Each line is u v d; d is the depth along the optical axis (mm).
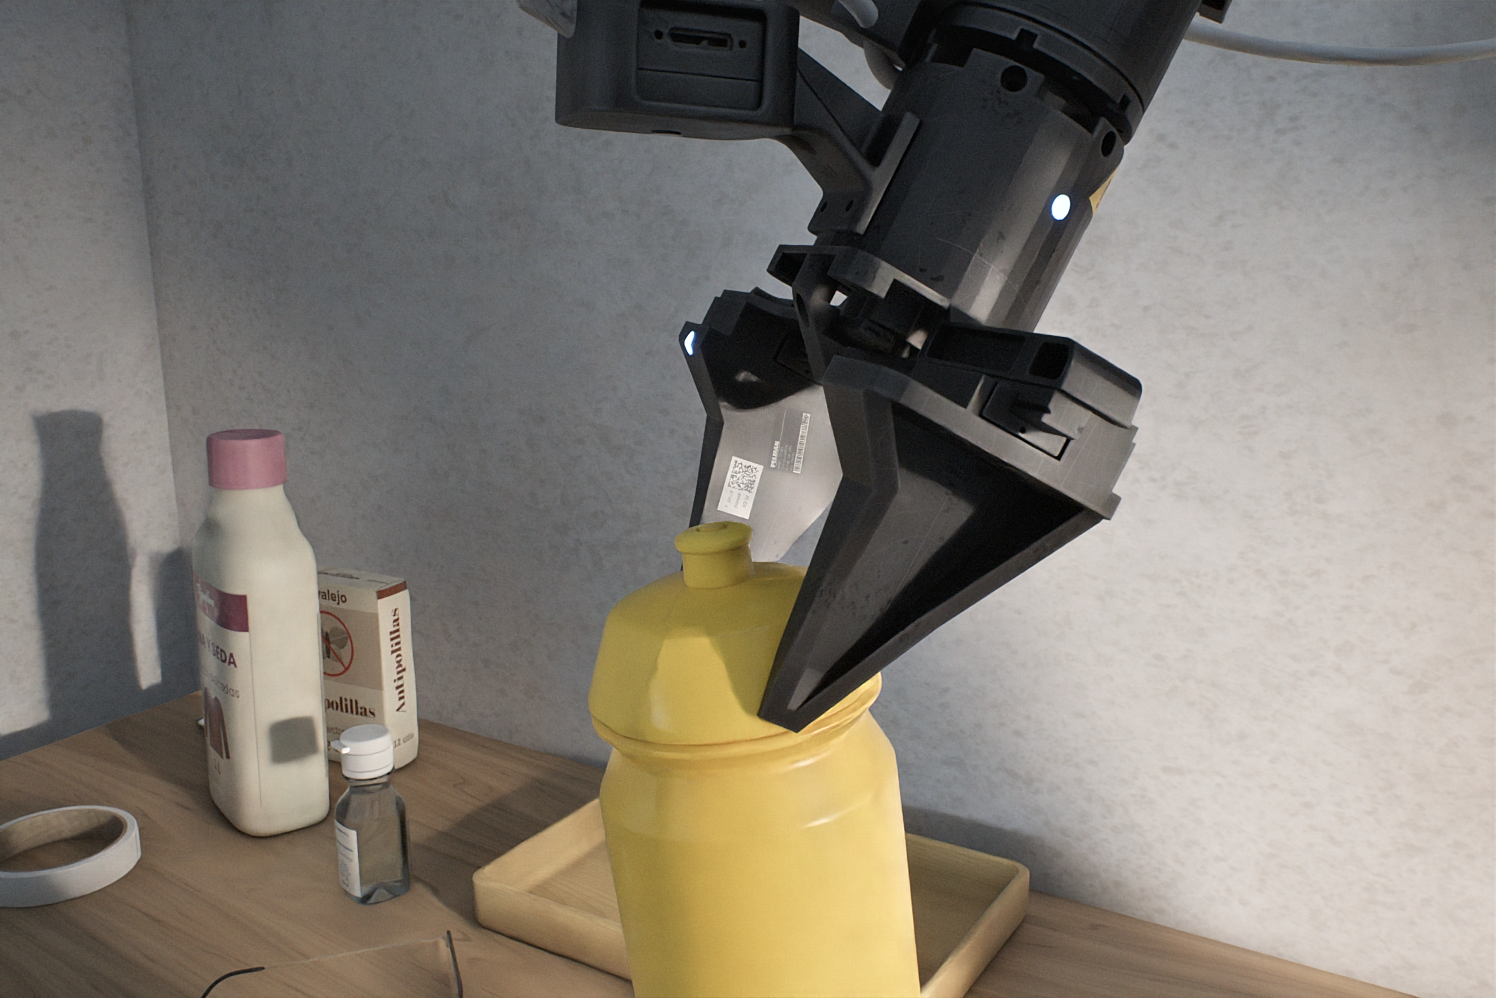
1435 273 617
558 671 961
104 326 1092
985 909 741
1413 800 666
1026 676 766
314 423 1050
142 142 1096
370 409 1013
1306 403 657
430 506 998
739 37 283
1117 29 302
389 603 913
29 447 1052
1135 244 687
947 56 315
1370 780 676
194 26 1035
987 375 274
